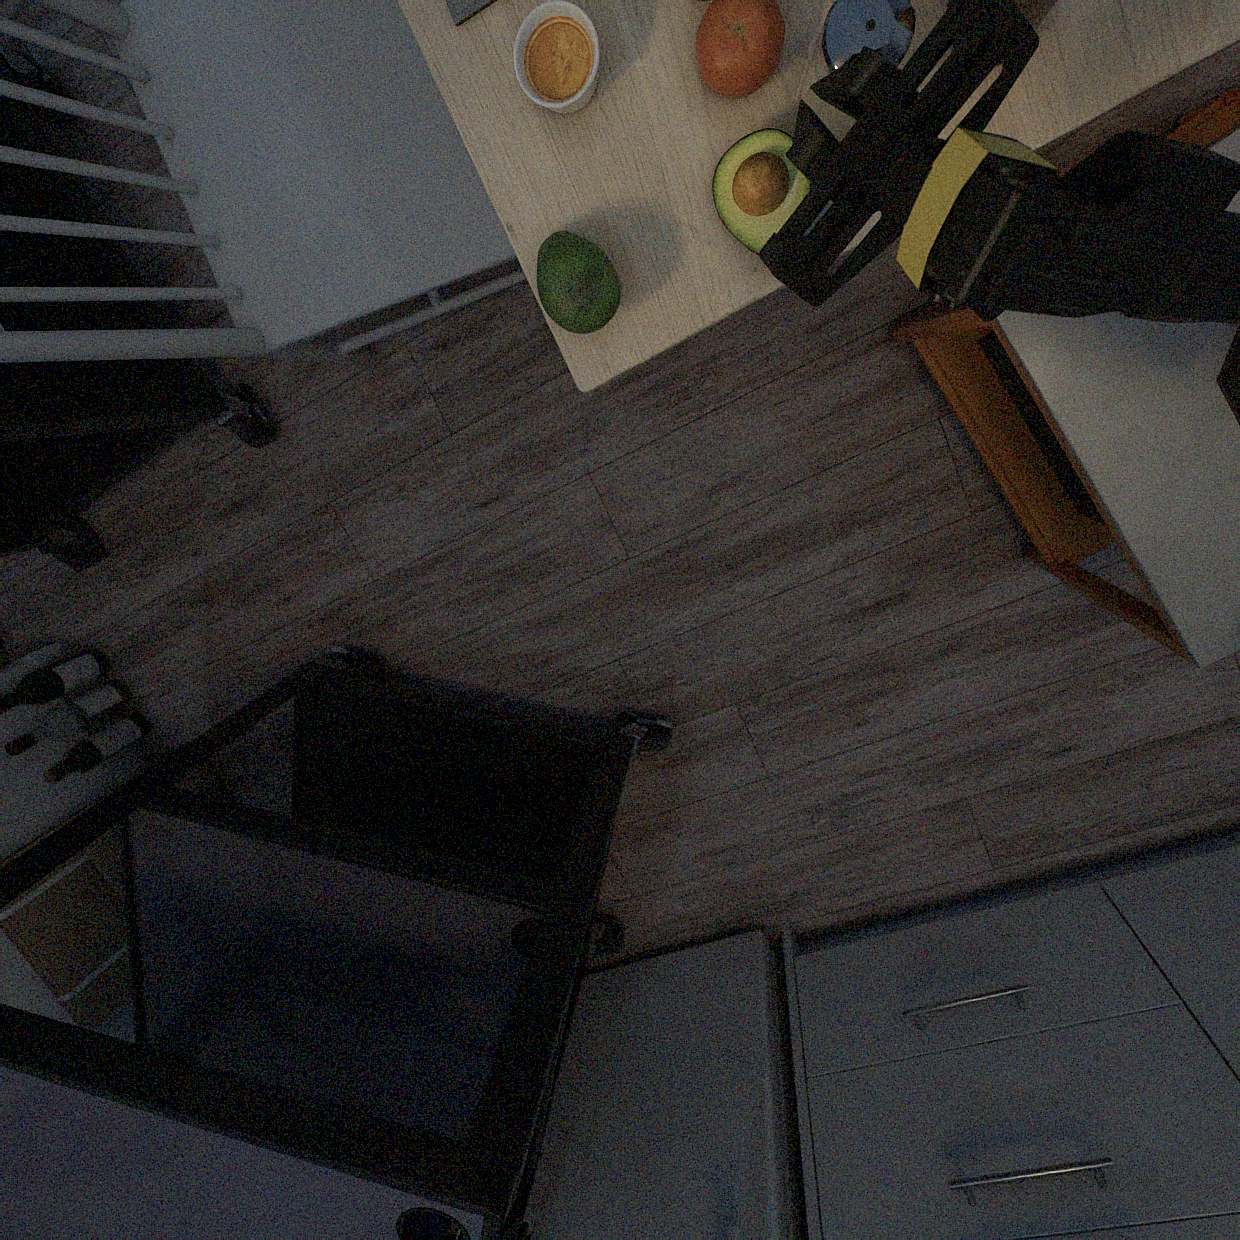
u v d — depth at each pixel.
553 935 0.946
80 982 1.535
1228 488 0.790
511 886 1.022
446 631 1.631
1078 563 1.352
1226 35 0.536
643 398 1.391
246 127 0.938
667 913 1.781
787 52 0.586
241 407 1.442
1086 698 1.431
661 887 1.758
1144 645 1.379
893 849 1.615
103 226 0.845
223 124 0.941
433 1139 0.692
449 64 0.630
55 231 0.797
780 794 1.619
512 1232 0.690
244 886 1.093
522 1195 1.203
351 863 1.031
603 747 1.415
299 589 1.661
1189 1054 1.090
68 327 1.344
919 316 1.128
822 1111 1.276
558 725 1.475
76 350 0.779
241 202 0.970
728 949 1.680
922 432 1.325
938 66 0.572
